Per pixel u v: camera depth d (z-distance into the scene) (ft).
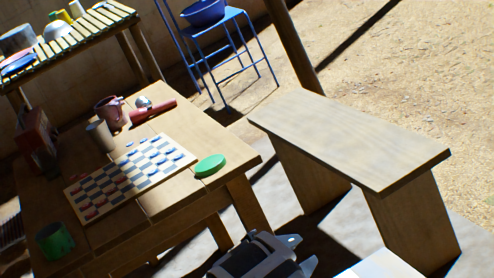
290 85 15.662
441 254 8.404
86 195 7.632
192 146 7.670
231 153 7.090
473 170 9.909
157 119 8.909
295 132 9.526
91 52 20.266
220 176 6.756
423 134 11.375
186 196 6.700
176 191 6.868
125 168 7.827
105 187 7.599
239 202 7.046
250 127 14.588
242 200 7.051
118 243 6.607
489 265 8.096
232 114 15.628
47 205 7.992
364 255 9.294
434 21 15.357
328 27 18.013
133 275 11.377
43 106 20.199
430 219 8.251
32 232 7.504
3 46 14.931
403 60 14.246
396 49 14.894
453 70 12.899
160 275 11.030
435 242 8.341
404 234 8.181
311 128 9.423
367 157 8.132
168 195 6.866
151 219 6.650
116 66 20.552
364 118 9.017
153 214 6.651
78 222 7.222
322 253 9.734
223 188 7.031
